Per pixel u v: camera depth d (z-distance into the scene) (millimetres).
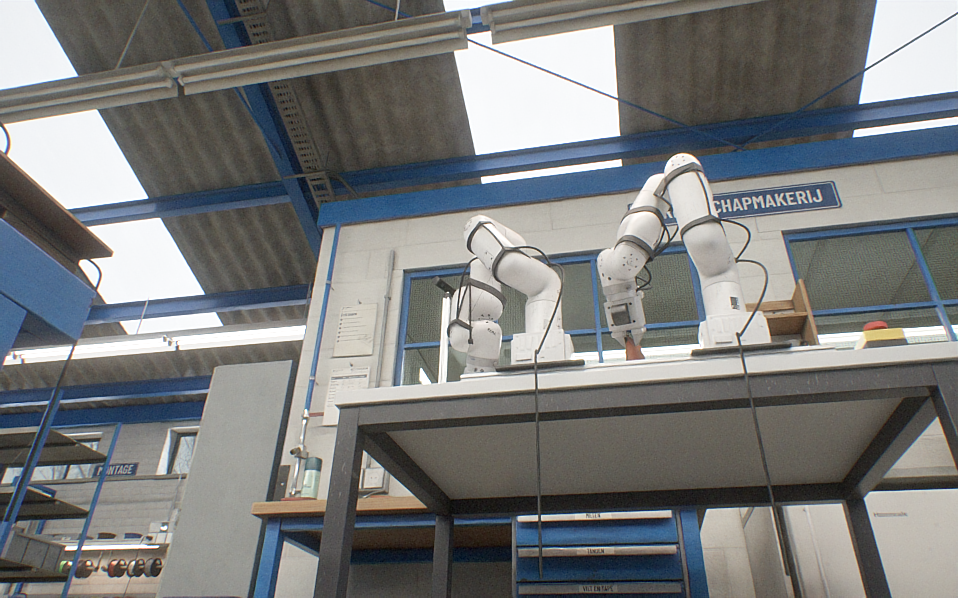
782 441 1498
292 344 6462
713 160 3456
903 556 1869
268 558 2217
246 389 3446
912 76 4422
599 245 3370
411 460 1646
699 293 3152
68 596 6196
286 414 3368
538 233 3491
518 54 4447
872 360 1170
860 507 1699
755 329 1260
